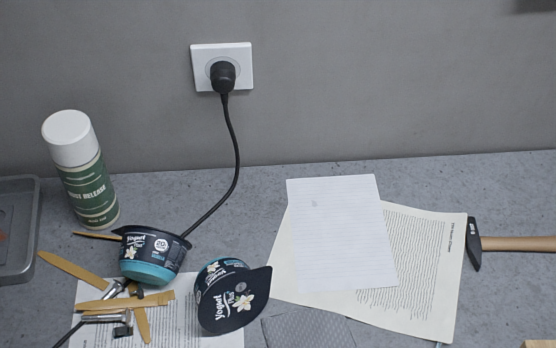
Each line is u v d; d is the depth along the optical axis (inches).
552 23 35.73
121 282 37.54
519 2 34.41
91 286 37.39
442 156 43.41
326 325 35.61
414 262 38.37
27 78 36.04
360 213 40.48
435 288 37.30
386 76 37.87
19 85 36.40
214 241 39.25
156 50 35.07
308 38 35.17
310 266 38.15
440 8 34.28
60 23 33.29
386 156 43.79
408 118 40.91
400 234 39.57
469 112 40.90
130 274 35.83
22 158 41.24
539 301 36.92
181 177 42.27
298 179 42.13
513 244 38.42
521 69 38.29
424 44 36.16
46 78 36.12
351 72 37.40
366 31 35.10
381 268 38.08
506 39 36.36
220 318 34.55
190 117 39.37
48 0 32.17
